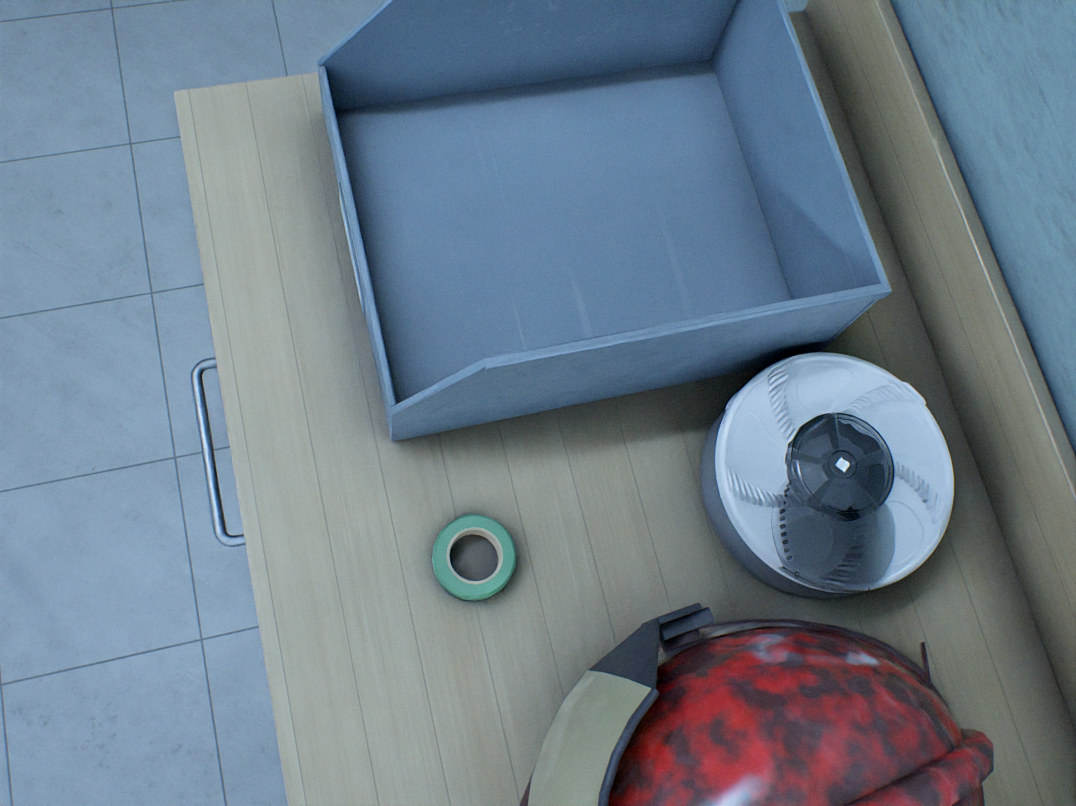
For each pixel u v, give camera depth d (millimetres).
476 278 817
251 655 1564
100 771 1487
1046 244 727
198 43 1893
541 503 771
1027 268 752
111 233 1754
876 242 879
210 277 796
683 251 847
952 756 542
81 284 1719
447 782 701
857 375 781
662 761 550
